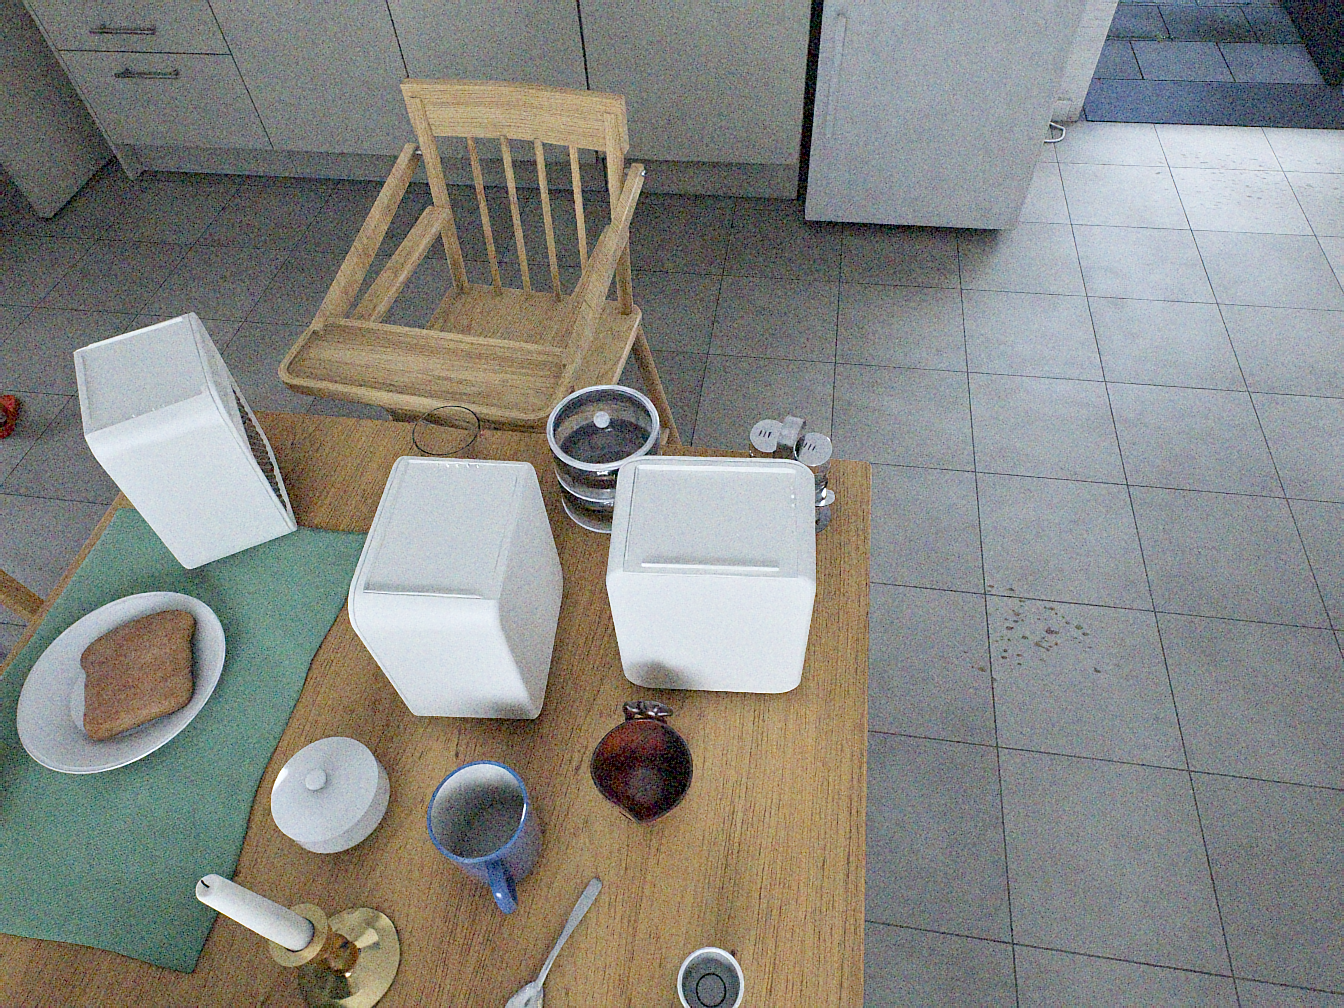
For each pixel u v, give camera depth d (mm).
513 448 1047
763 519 698
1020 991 1320
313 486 1025
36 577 1891
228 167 2860
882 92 2167
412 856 757
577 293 1255
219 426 822
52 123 2723
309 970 699
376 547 692
